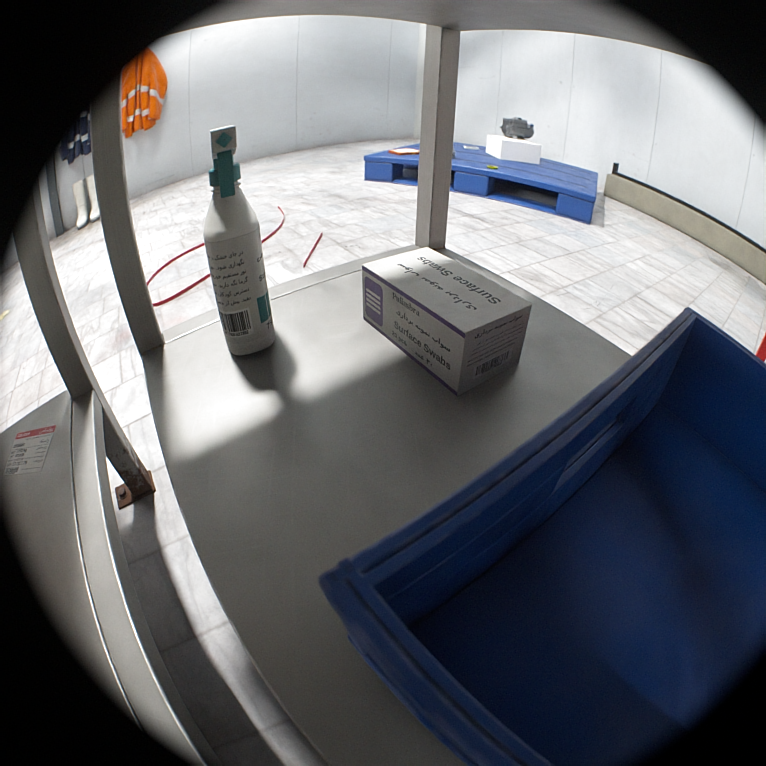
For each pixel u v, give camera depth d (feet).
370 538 0.931
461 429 1.211
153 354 1.423
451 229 4.516
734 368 0.969
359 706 0.614
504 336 1.301
